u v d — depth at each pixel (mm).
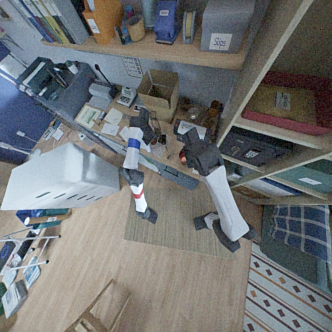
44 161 1021
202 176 293
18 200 926
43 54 1470
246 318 1059
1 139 1999
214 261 1244
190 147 319
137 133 471
